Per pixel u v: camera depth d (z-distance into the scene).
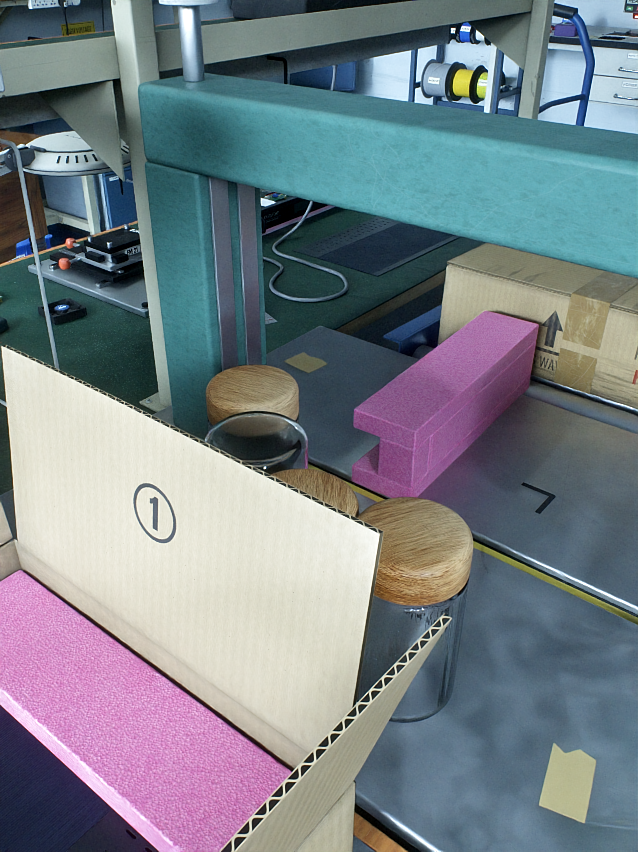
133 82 0.862
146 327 1.315
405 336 1.101
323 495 0.561
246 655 0.440
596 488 0.823
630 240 0.500
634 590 0.698
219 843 0.410
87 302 1.402
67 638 0.528
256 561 0.411
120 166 0.918
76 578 0.536
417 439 0.763
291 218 1.752
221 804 0.428
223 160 0.694
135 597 0.496
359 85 5.104
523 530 0.767
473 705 0.595
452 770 0.550
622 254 0.507
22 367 0.501
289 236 1.696
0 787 0.463
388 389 0.823
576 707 0.594
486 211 0.555
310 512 0.375
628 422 0.947
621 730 0.577
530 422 0.932
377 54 1.489
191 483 0.427
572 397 0.992
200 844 0.410
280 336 1.286
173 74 1.143
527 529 0.768
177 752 0.455
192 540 0.442
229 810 0.425
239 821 0.420
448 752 0.562
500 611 0.676
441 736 0.573
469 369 0.860
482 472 0.847
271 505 0.391
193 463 0.421
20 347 1.254
